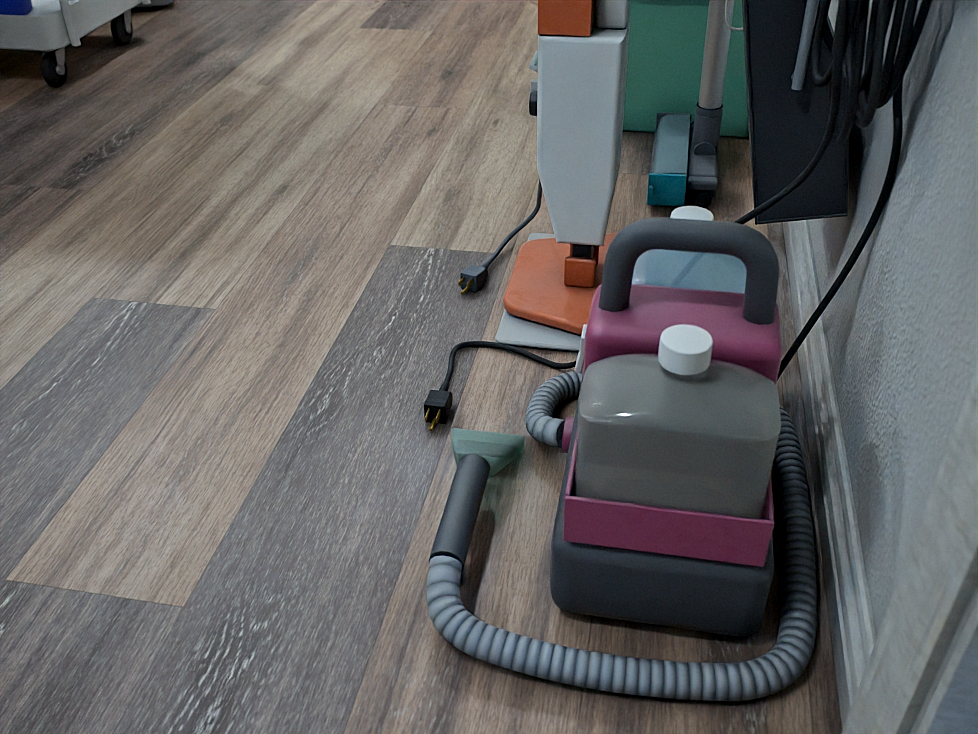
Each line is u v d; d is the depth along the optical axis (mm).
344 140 1683
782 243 1347
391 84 1909
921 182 702
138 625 827
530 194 1492
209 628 822
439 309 1228
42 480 981
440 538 831
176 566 881
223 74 1981
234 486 967
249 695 767
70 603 848
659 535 730
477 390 1087
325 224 1426
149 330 1204
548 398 1017
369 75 1955
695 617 776
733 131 1643
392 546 895
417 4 2367
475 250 1351
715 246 718
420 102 1825
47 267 1340
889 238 782
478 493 882
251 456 1004
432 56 2043
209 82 1943
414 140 1676
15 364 1150
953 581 517
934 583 538
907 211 734
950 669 538
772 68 858
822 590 841
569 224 1142
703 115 1449
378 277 1297
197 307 1245
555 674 751
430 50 2076
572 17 993
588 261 1183
